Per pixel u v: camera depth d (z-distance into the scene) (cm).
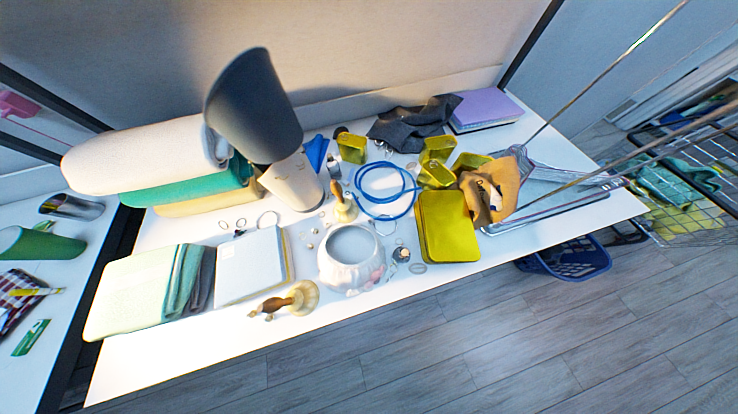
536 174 47.1
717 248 118.3
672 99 142.8
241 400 92.3
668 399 86.3
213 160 34.0
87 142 33.8
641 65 89.2
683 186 84.0
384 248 42.4
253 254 37.5
